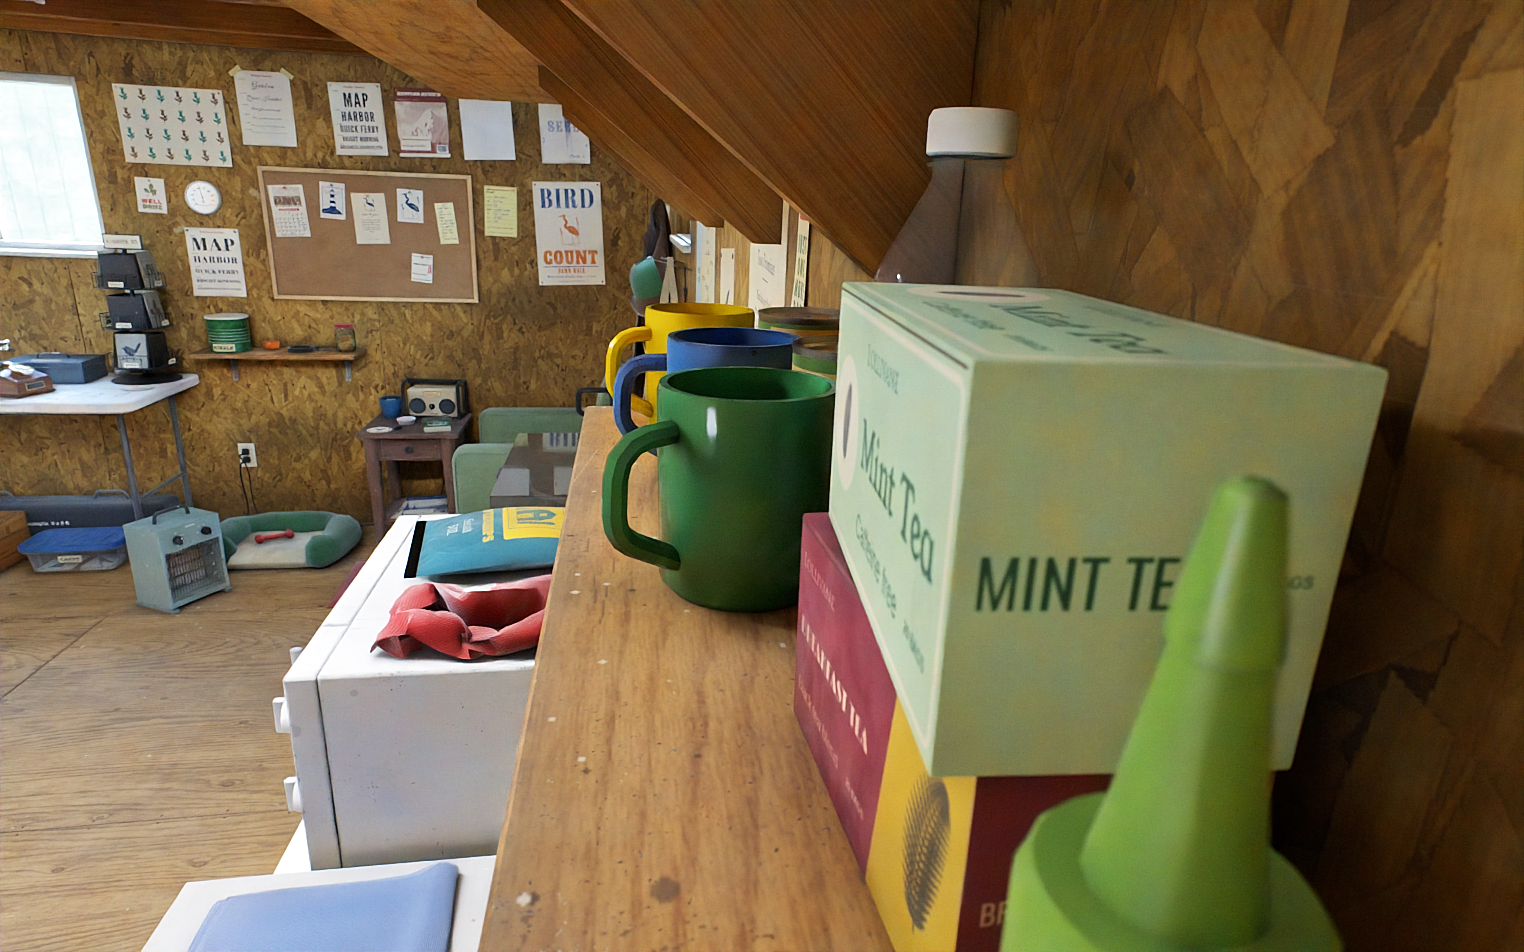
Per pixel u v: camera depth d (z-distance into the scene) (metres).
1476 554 0.171
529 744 0.282
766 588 0.374
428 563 1.030
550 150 3.881
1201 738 0.076
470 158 3.831
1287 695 0.154
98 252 3.505
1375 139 0.192
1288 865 0.089
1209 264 0.247
